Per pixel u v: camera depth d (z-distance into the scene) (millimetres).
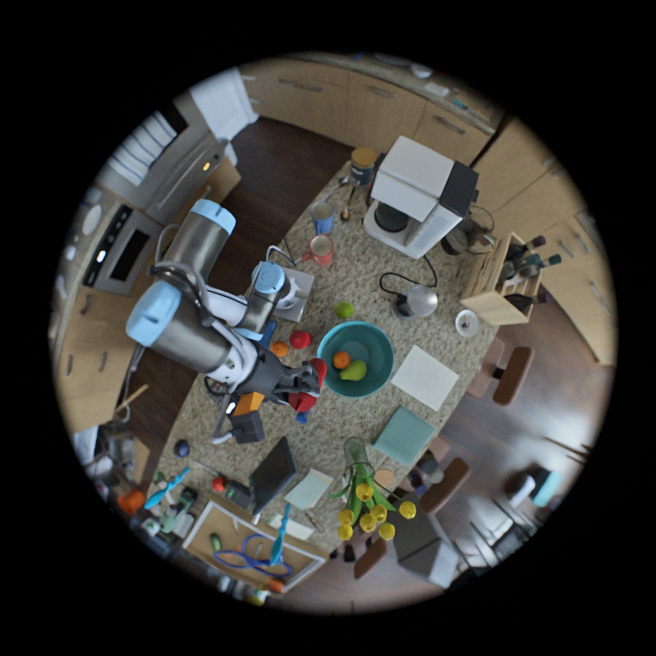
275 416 751
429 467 847
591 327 1393
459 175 433
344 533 390
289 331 758
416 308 617
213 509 736
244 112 1561
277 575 718
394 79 806
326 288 762
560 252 1158
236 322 515
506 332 1674
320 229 734
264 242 1689
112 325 1212
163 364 1666
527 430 1652
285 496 743
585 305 1295
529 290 600
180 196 1191
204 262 233
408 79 793
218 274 1683
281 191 1701
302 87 1111
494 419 1656
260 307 551
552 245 1175
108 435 1599
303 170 1706
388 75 795
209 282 1682
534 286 579
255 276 509
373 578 1610
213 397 707
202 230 215
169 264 201
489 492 1637
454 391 753
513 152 829
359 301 761
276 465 646
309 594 1600
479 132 865
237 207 1698
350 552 922
